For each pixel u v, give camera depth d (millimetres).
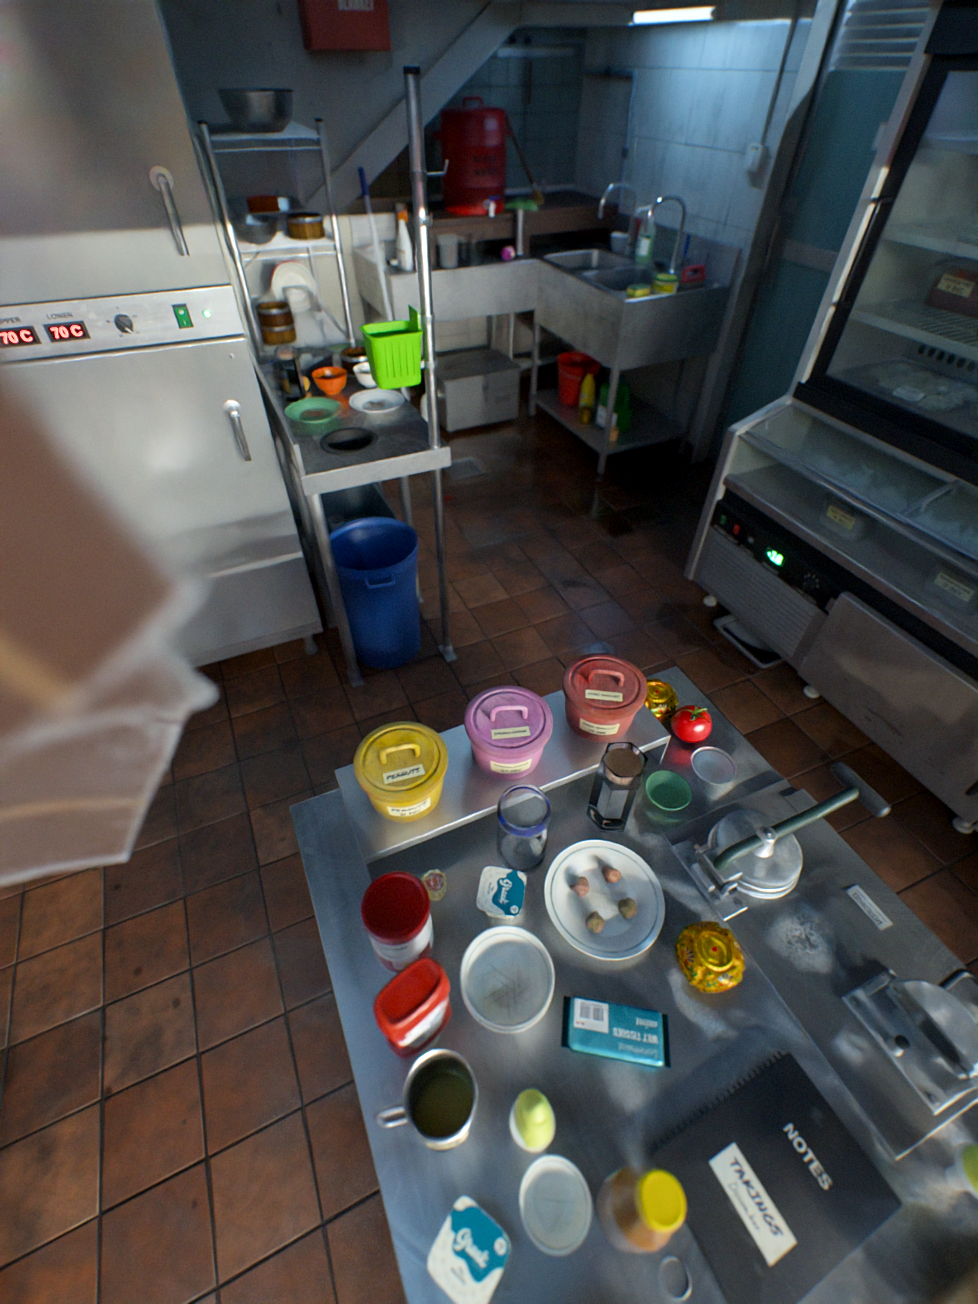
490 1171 661
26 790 356
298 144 2547
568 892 872
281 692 2255
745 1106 692
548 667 2347
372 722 2152
